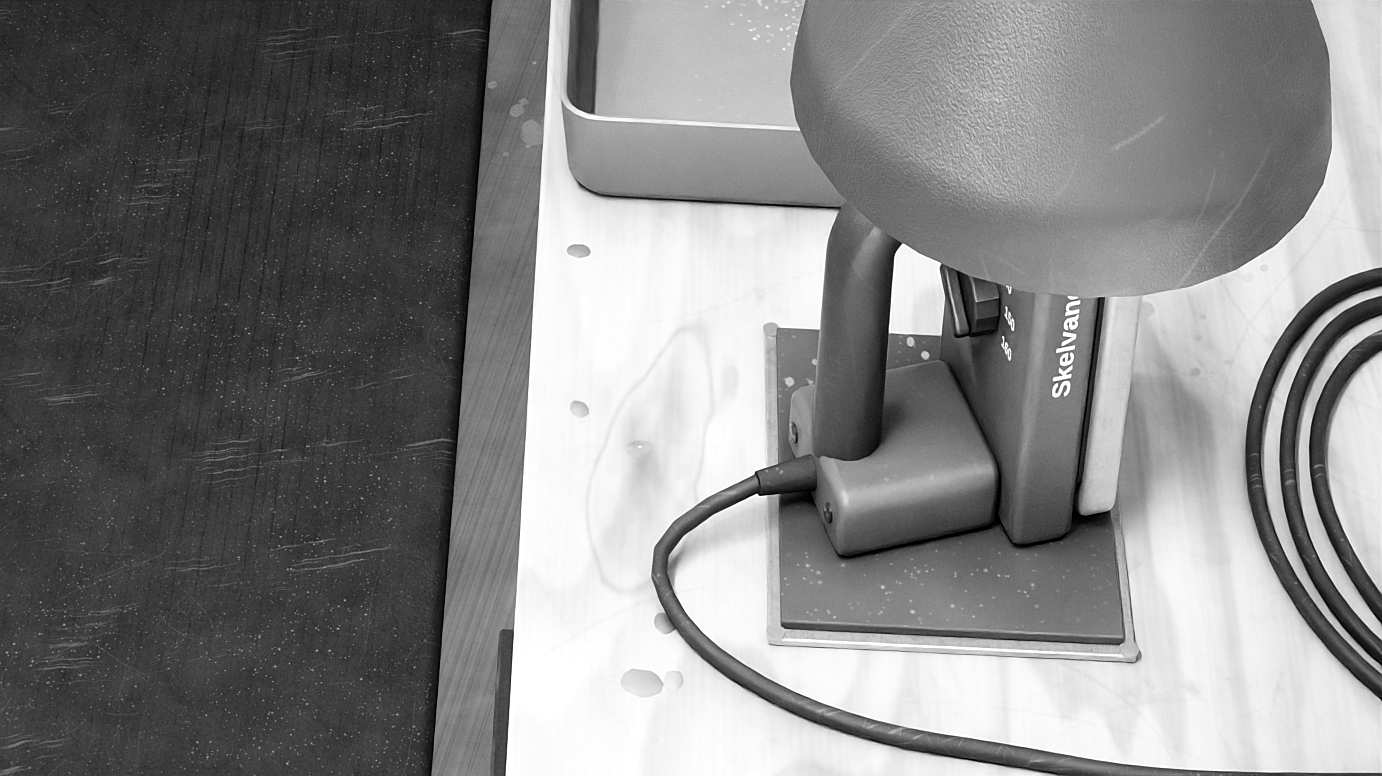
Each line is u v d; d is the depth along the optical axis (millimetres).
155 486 2836
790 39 1686
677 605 1413
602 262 1571
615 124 1572
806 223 1597
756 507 1467
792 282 1568
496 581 2789
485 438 2903
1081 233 897
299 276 3023
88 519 2805
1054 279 903
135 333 2963
